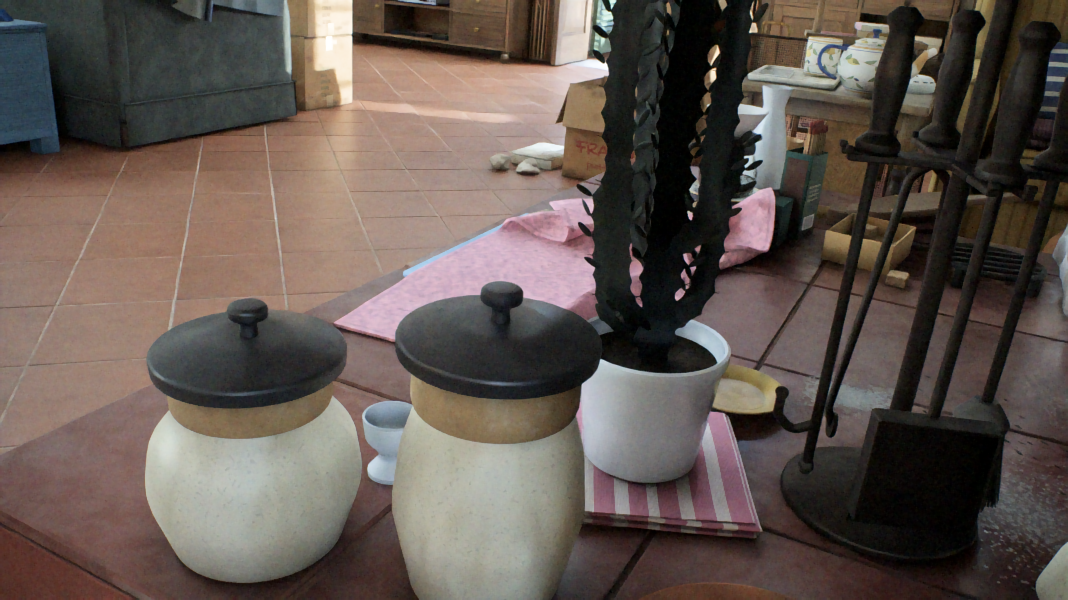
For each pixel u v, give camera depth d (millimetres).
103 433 783
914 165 644
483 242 1339
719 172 655
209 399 550
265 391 555
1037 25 546
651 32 686
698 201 663
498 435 529
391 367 947
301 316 657
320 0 4079
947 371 641
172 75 3329
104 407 825
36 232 2330
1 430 1427
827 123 2526
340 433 628
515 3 6349
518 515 545
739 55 621
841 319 708
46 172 2884
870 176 663
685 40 642
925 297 690
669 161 680
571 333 561
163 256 2231
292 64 4132
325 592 616
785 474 790
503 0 6275
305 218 2615
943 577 679
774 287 1273
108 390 1577
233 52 3573
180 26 3307
